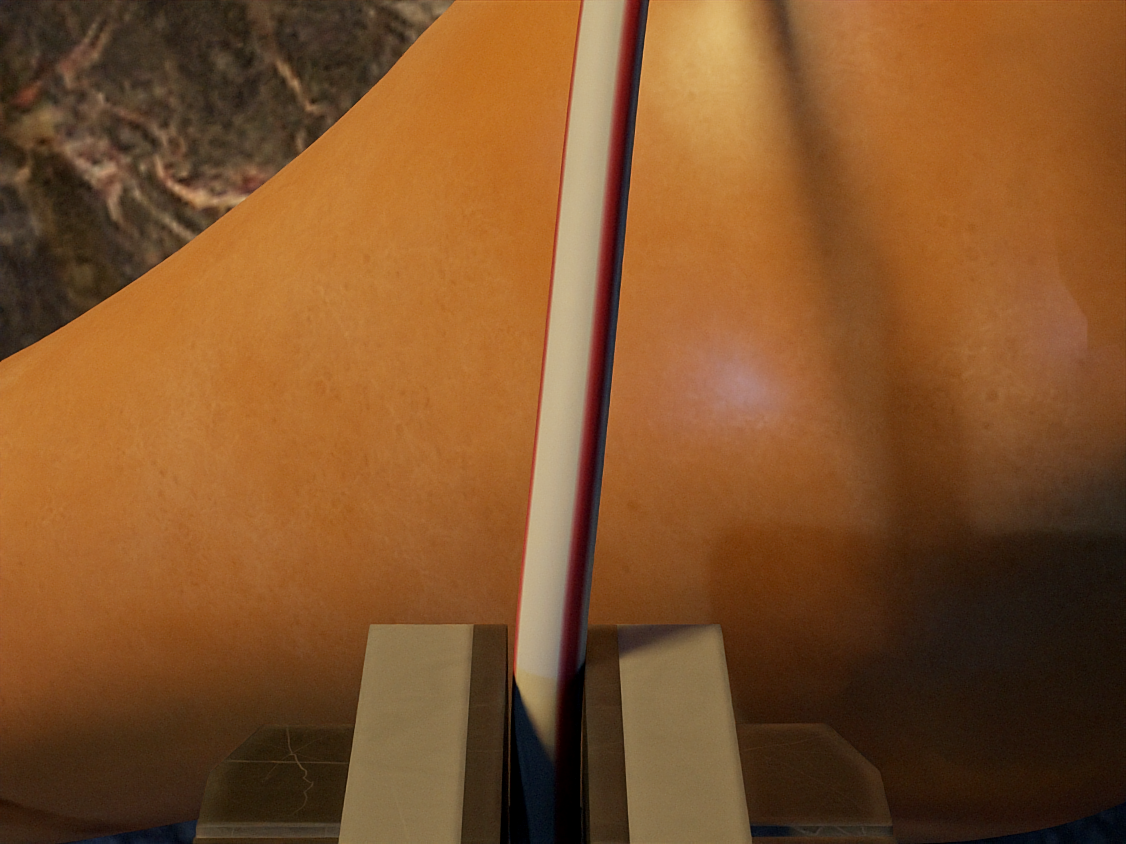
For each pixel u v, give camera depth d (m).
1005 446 0.152
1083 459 0.153
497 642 0.134
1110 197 0.155
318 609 0.175
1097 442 0.153
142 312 0.186
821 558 0.156
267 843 0.123
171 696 0.184
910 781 0.167
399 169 0.171
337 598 0.174
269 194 0.183
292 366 0.173
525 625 0.131
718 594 0.159
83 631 0.184
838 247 0.153
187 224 0.223
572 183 0.133
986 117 0.154
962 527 0.153
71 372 0.188
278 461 0.174
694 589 0.159
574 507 0.130
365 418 0.169
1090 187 0.155
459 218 0.165
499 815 0.117
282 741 0.133
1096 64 0.157
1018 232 0.153
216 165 0.223
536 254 0.161
